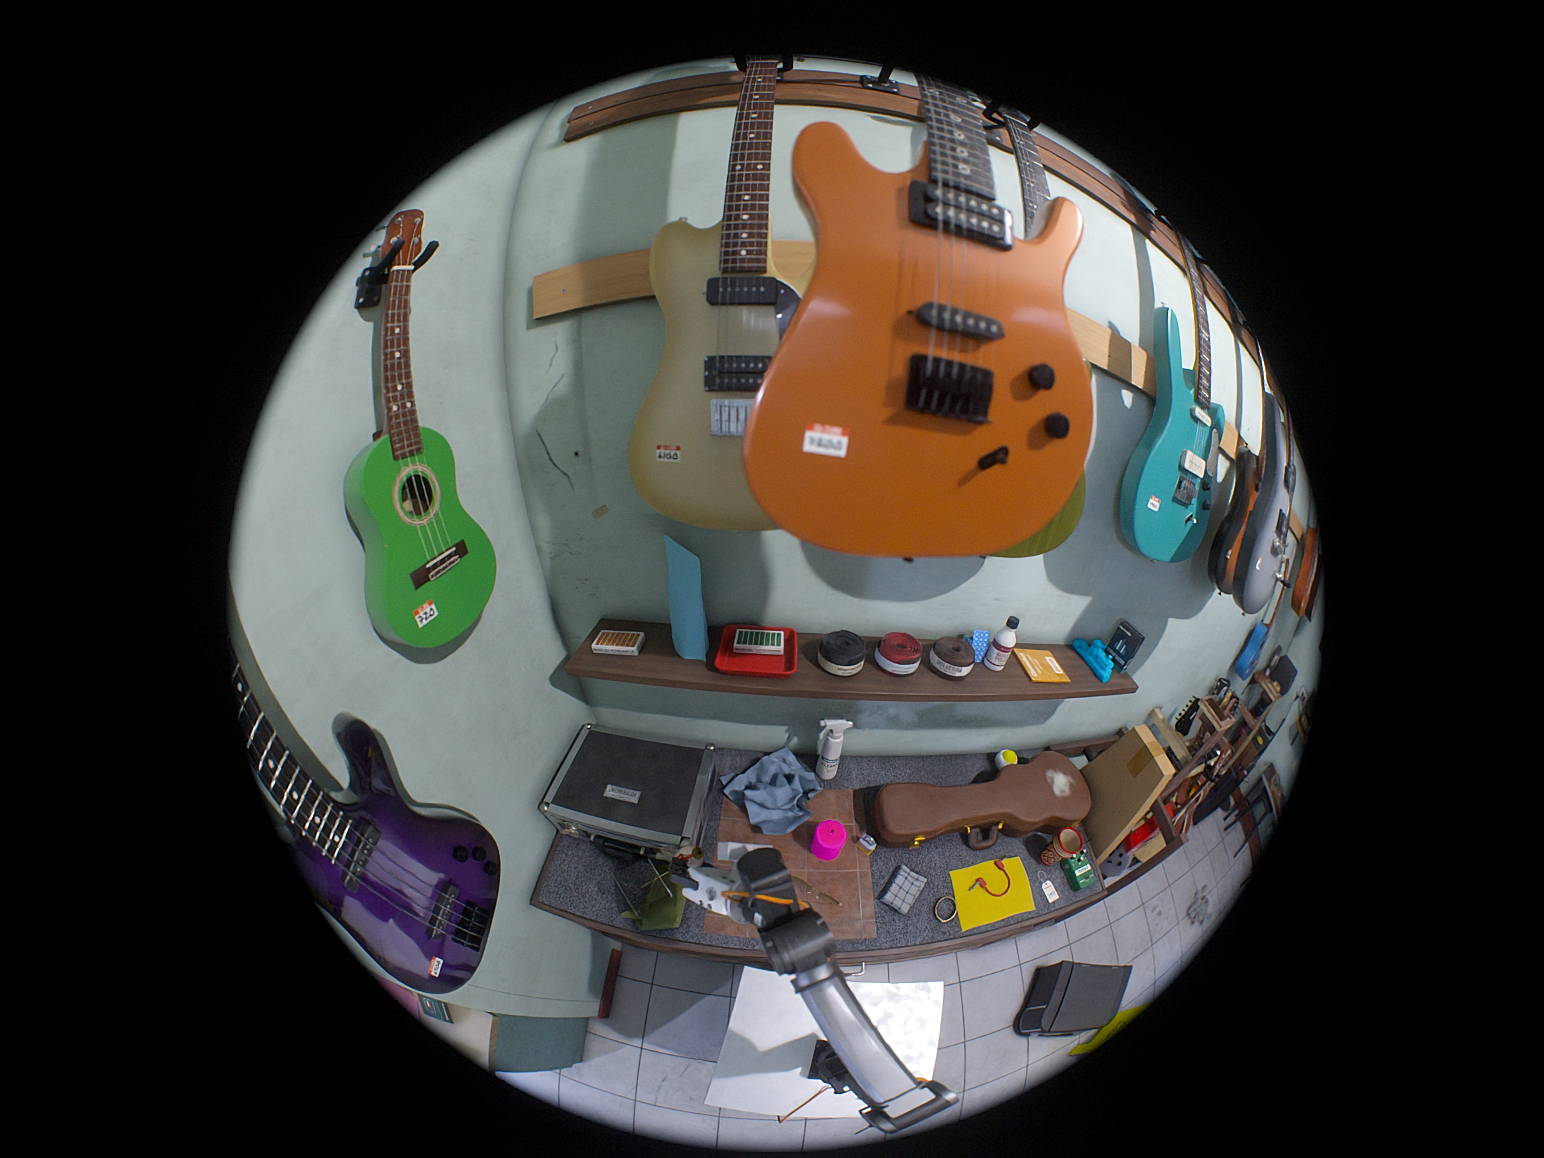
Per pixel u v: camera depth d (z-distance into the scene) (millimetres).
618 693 907
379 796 202
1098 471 523
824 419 261
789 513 304
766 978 475
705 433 433
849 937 565
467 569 392
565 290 398
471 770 478
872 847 724
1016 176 233
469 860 315
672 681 621
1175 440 348
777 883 335
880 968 940
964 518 296
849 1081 196
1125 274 284
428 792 367
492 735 548
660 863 695
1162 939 529
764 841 765
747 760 969
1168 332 249
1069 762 810
